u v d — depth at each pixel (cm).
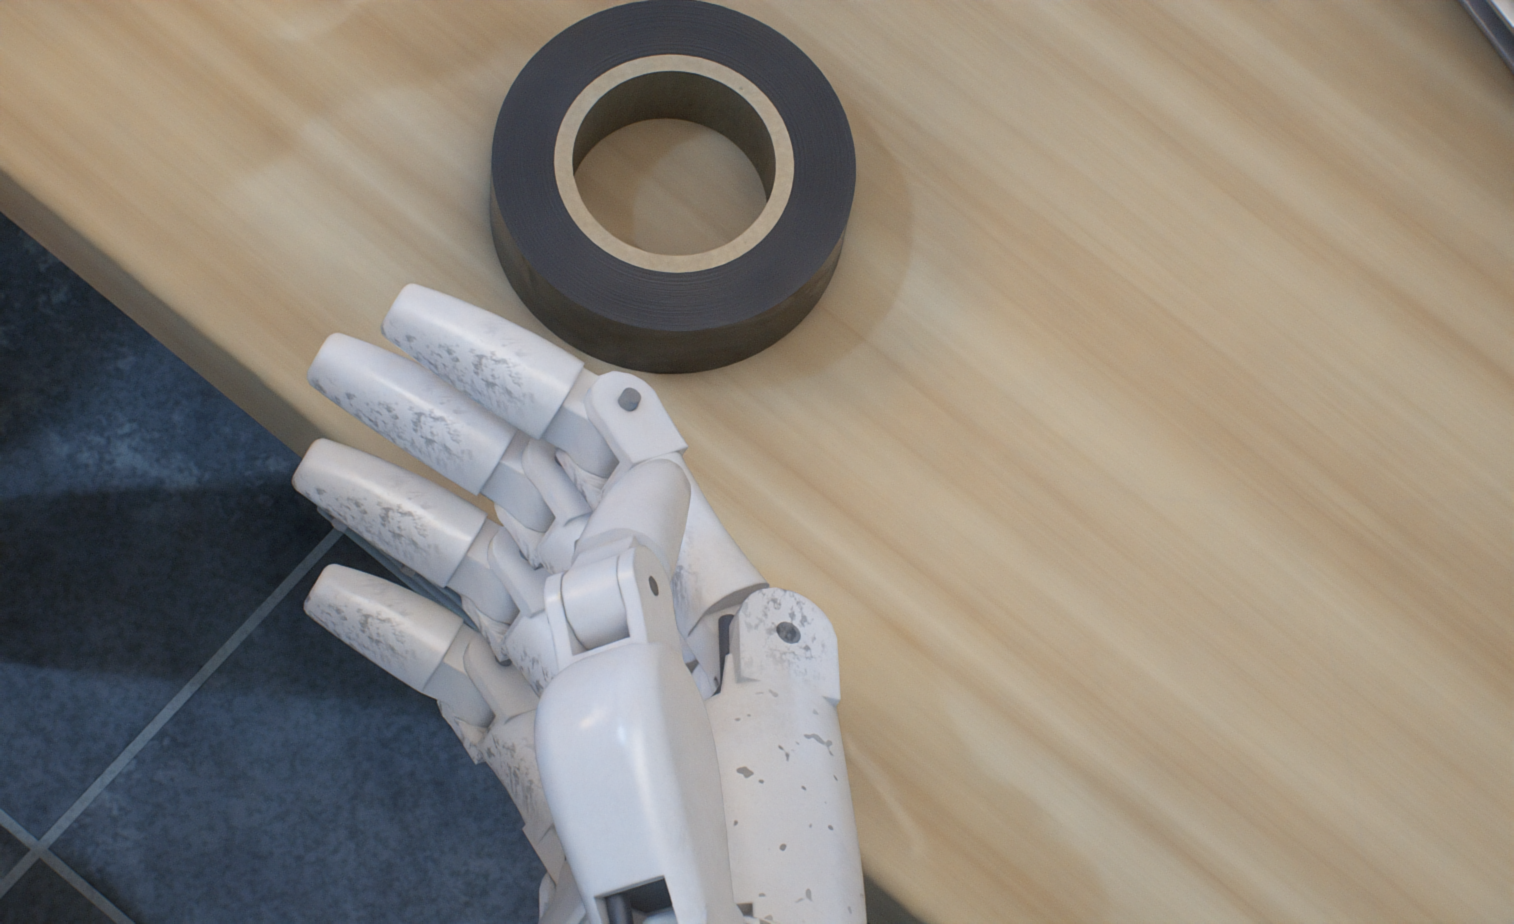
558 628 59.8
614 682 58.1
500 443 67.1
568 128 74.0
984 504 74.0
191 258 74.7
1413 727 73.1
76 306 156.1
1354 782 72.7
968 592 73.4
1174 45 77.5
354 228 75.1
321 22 76.5
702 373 74.6
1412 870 72.2
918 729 72.5
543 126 73.9
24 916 147.8
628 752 57.7
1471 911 72.0
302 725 151.0
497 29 76.7
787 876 61.2
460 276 74.9
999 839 71.9
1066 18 77.6
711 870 58.1
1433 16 78.1
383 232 75.1
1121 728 72.7
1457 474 74.9
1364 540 74.3
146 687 151.1
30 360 155.2
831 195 73.8
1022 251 75.8
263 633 152.1
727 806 61.8
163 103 75.7
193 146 75.5
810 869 61.4
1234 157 76.8
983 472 74.3
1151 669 73.2
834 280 75.4
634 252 73.2
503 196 73.4
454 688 69.9
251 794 150.0
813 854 61.6
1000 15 77.5
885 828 71.8
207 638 151.9
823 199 73.8
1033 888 71.6
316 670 151.8
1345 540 74.3
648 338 73.1
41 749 150.0
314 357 74.2
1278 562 74.0
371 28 76.5
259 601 152.5
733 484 73.9
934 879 71.6
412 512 68.3
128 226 74.8
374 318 74.5
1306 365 75.4
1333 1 78.1
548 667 67.9
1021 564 73.7
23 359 155.2
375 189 75.4
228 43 76.2
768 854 61.3
